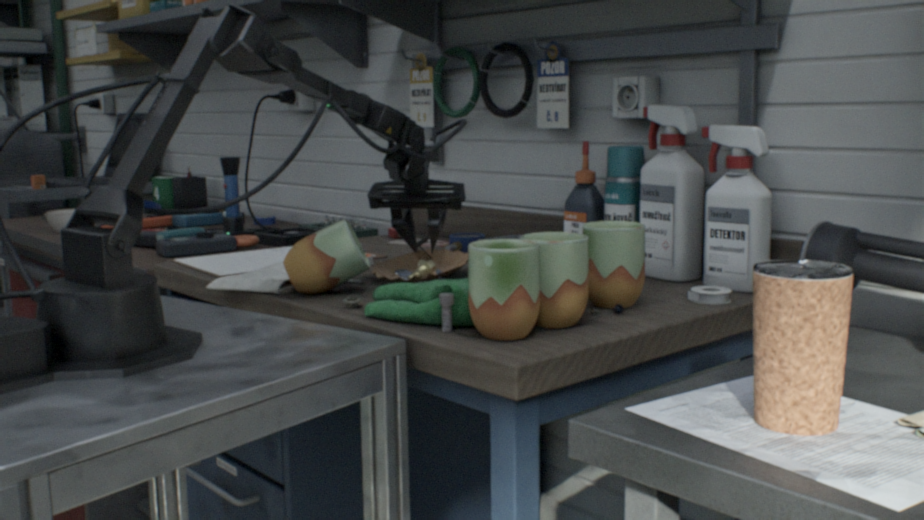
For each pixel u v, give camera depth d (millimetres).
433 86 1854
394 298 1225
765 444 837
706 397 974
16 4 3883
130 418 815
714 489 792
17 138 3331
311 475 1420
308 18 1990
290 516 1406
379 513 1089
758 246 1302
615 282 1202
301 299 1316
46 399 873
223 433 877
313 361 991
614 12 1553
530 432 1019
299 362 988
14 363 911
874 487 740
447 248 1691
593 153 1622
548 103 1640
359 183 2171
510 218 1773
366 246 1818
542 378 993
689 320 1164
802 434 854
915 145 1209
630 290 1209
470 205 1883
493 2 1768
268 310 1350
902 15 1203
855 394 979
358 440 1473
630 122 1554
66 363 964
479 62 1787
